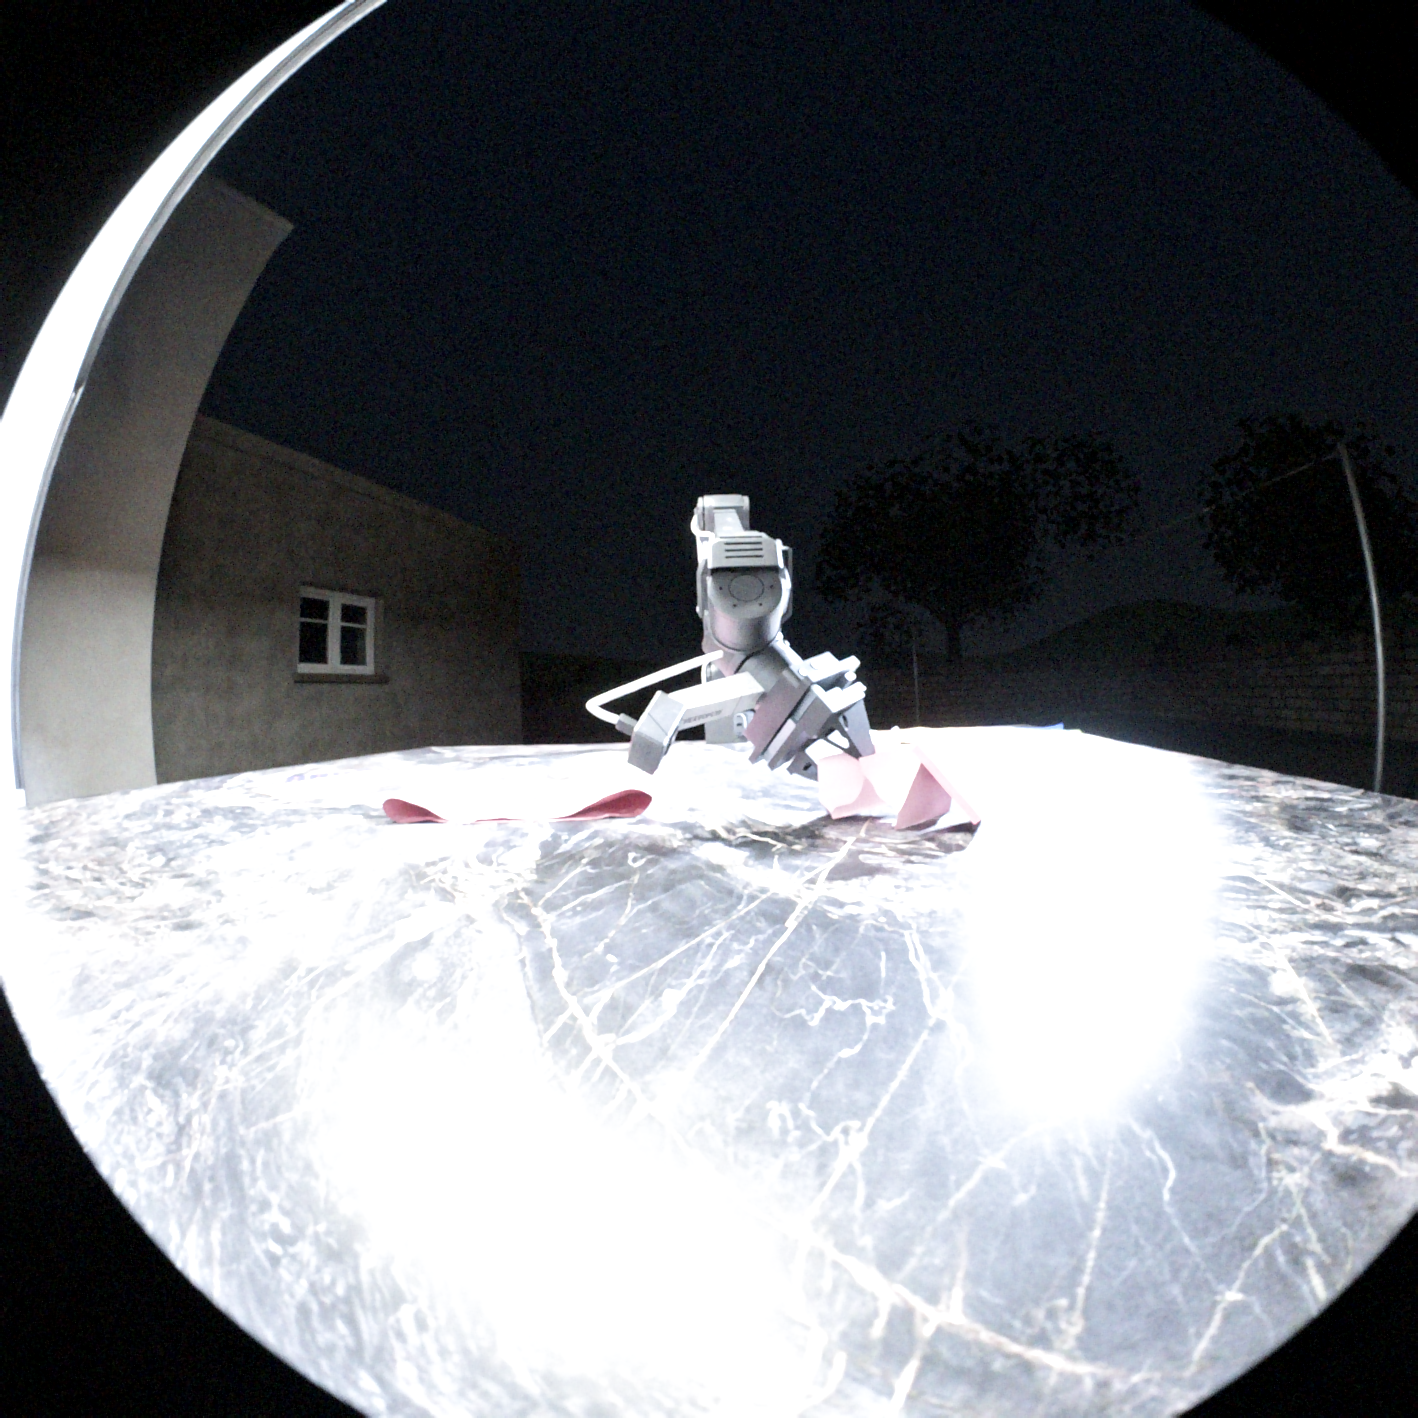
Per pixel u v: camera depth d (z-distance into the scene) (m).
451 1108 0.084
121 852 0.150
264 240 1.096
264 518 2.319
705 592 0.444
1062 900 0.200
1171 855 0.221
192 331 0.938
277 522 2.457
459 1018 0.127
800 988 0.159
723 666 0.429
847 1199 0.068
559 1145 0.081
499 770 0.778
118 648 1.042
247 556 2.214
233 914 0.148
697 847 0.340
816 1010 0.145
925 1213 0.061
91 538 0.703
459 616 4.919
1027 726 1.079
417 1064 0.098
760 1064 0.118
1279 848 0.183
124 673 1.099
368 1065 0.090
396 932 0.180
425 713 4.361
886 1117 0.093
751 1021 0.140
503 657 5.764
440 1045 0.110
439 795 0.441
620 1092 0.104
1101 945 0.153
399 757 1.030
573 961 0.177
